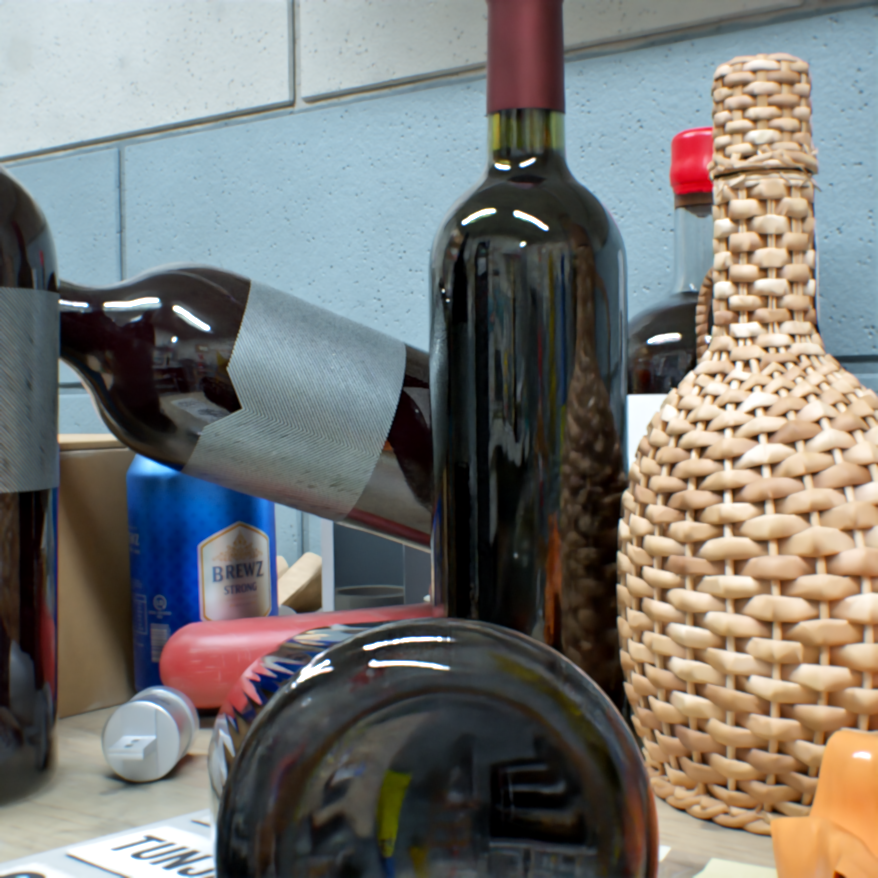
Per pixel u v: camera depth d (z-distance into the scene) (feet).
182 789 1.691
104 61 3.941
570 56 3.036
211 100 3.685
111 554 2.163
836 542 1.394
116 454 2.172
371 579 2.772
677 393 1.616
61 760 1.838
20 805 1.632
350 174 3.404
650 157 2.909
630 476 1.680
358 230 3.391
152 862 1.403
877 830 1.176
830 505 1.407
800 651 1.405
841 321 2.672
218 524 2.064
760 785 1.461
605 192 2.975
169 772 1.770
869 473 1.426
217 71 3.669
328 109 3.448
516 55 1.758
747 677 1.452
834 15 2.669
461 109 3.200
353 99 3.409
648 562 1.601
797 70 1.567
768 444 1.457
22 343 1.622
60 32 4.056
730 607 1.461
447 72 3.227
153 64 3.818
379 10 3.337
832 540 1.395
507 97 1.762
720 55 2.809
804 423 1.455
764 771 1.447
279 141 3.544
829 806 1.216
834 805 1.212
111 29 3.920
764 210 1.568
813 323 1.588
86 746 1.913
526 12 1.756
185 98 3.745
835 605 1.392
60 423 4.093
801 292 1.574
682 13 2.858
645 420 2.487
